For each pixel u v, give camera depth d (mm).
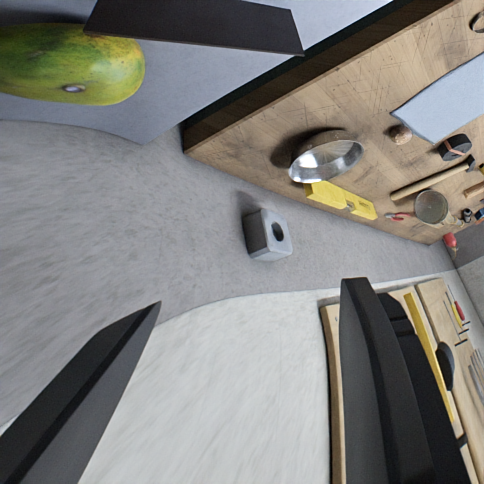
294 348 488
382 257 1163
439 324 1303
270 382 437
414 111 648
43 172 319
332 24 378
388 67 512
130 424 327
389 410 50
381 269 1076
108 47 248
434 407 55
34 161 320
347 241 943
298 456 464
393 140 663
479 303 2860
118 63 253
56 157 329
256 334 434
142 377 332
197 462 365
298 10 346
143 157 405
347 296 74
